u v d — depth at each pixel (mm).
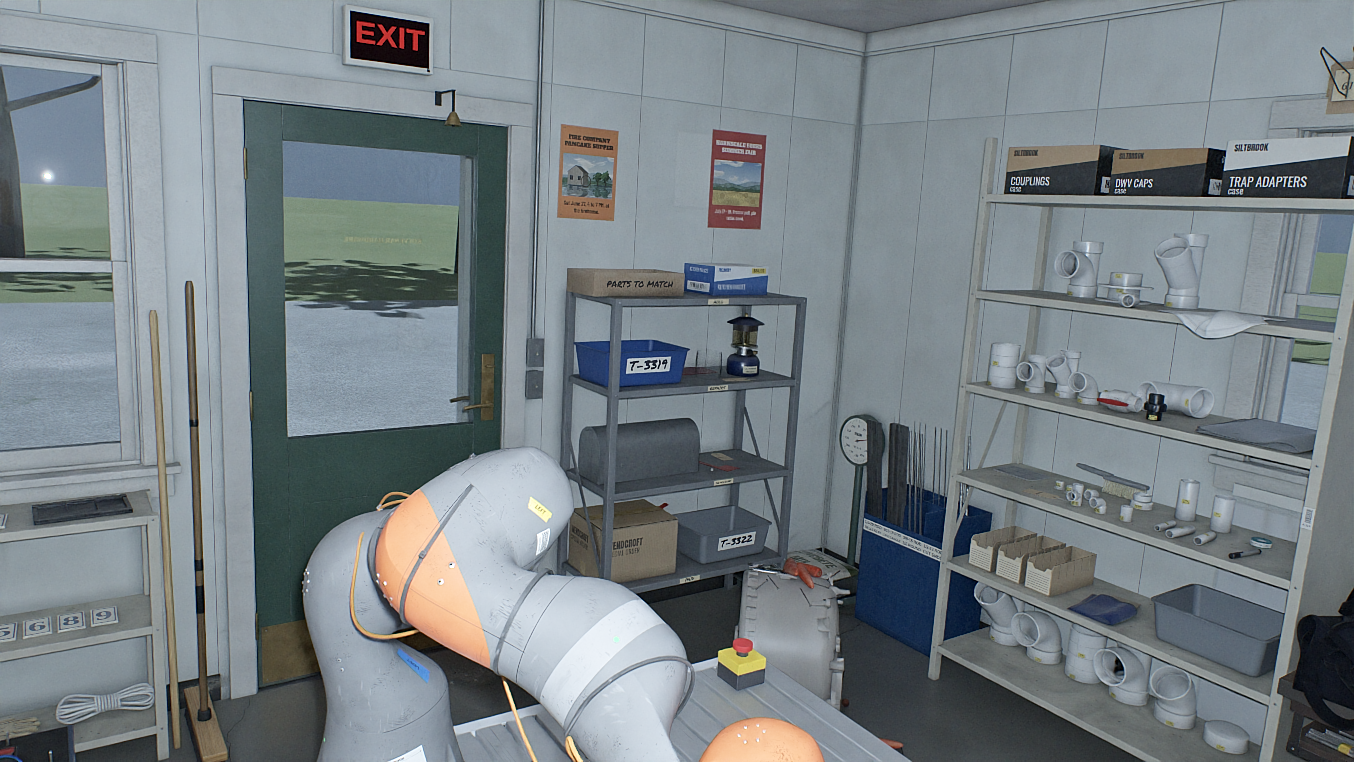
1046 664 3526
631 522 3712
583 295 3626
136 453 2993
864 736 1647
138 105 2802
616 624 845
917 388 4238
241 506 3164
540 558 977
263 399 3165
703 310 4130
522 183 3531
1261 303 2998
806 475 4662
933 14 3911
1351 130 2831
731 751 799
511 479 937
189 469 3070
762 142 4151
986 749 3197
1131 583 3432
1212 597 3078
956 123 3983
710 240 4086
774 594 3164
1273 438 2675
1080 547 3597
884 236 4358
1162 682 3188
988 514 3880
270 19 2973
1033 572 3323
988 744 3228
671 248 3979
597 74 3644
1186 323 2758
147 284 2895
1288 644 2588
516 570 888
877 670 3723
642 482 3712
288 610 3335
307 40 3044
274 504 3245
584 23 3577
